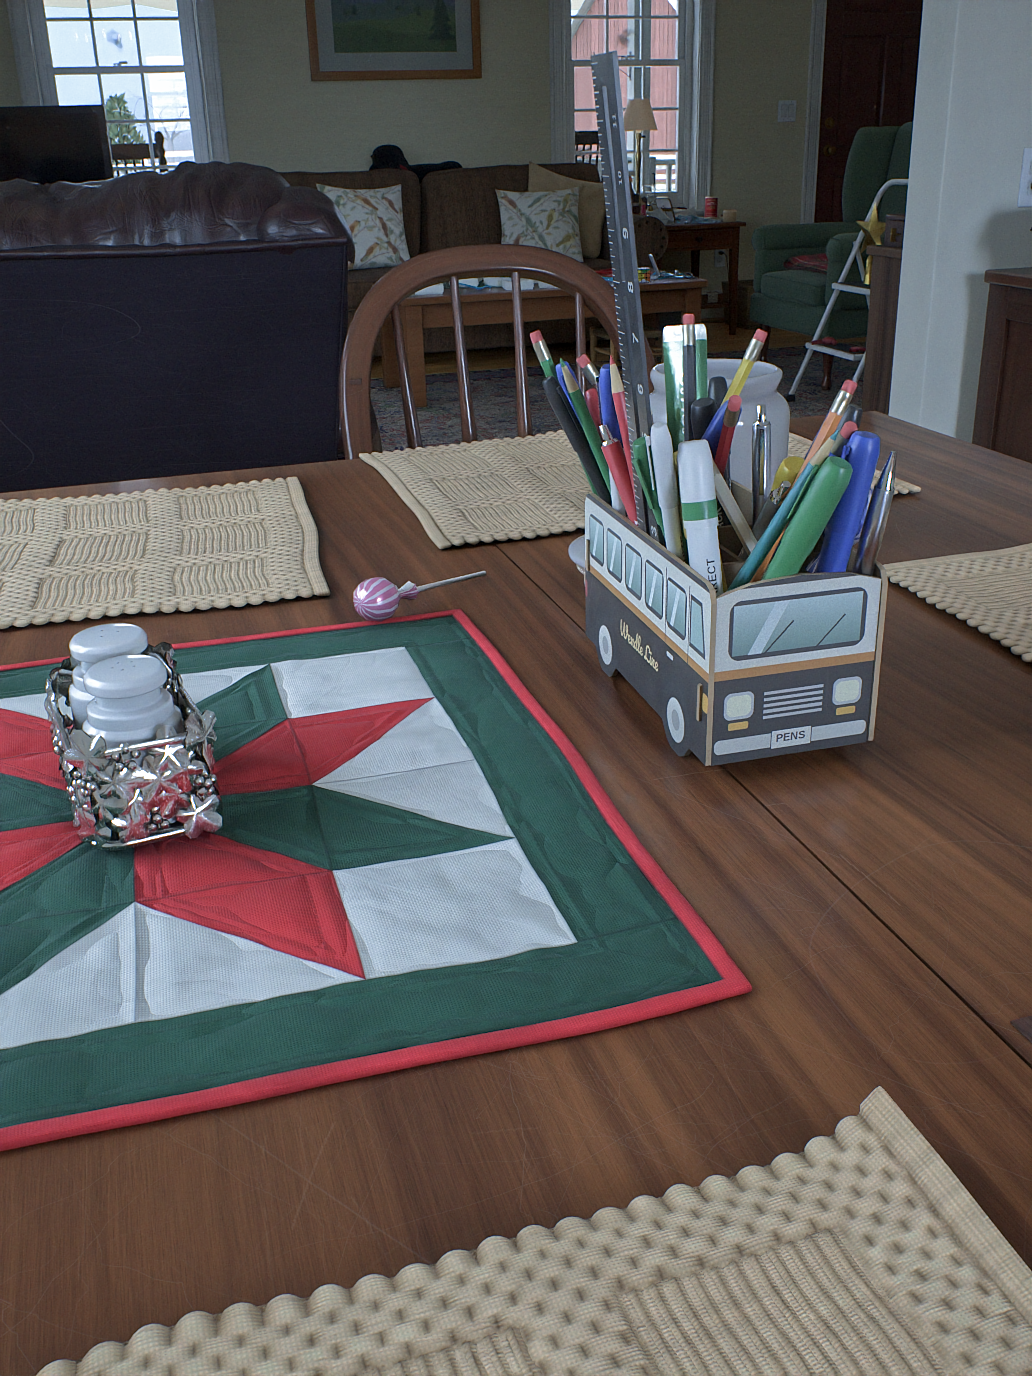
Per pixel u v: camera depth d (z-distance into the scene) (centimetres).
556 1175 40.9
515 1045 46.5
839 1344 34.4
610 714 73.3
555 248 643.9
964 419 278.0
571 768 66.5
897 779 65.1
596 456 74.5
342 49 651.9
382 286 156.0
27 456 228.4
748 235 756.8
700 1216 38.4
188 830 60.2
